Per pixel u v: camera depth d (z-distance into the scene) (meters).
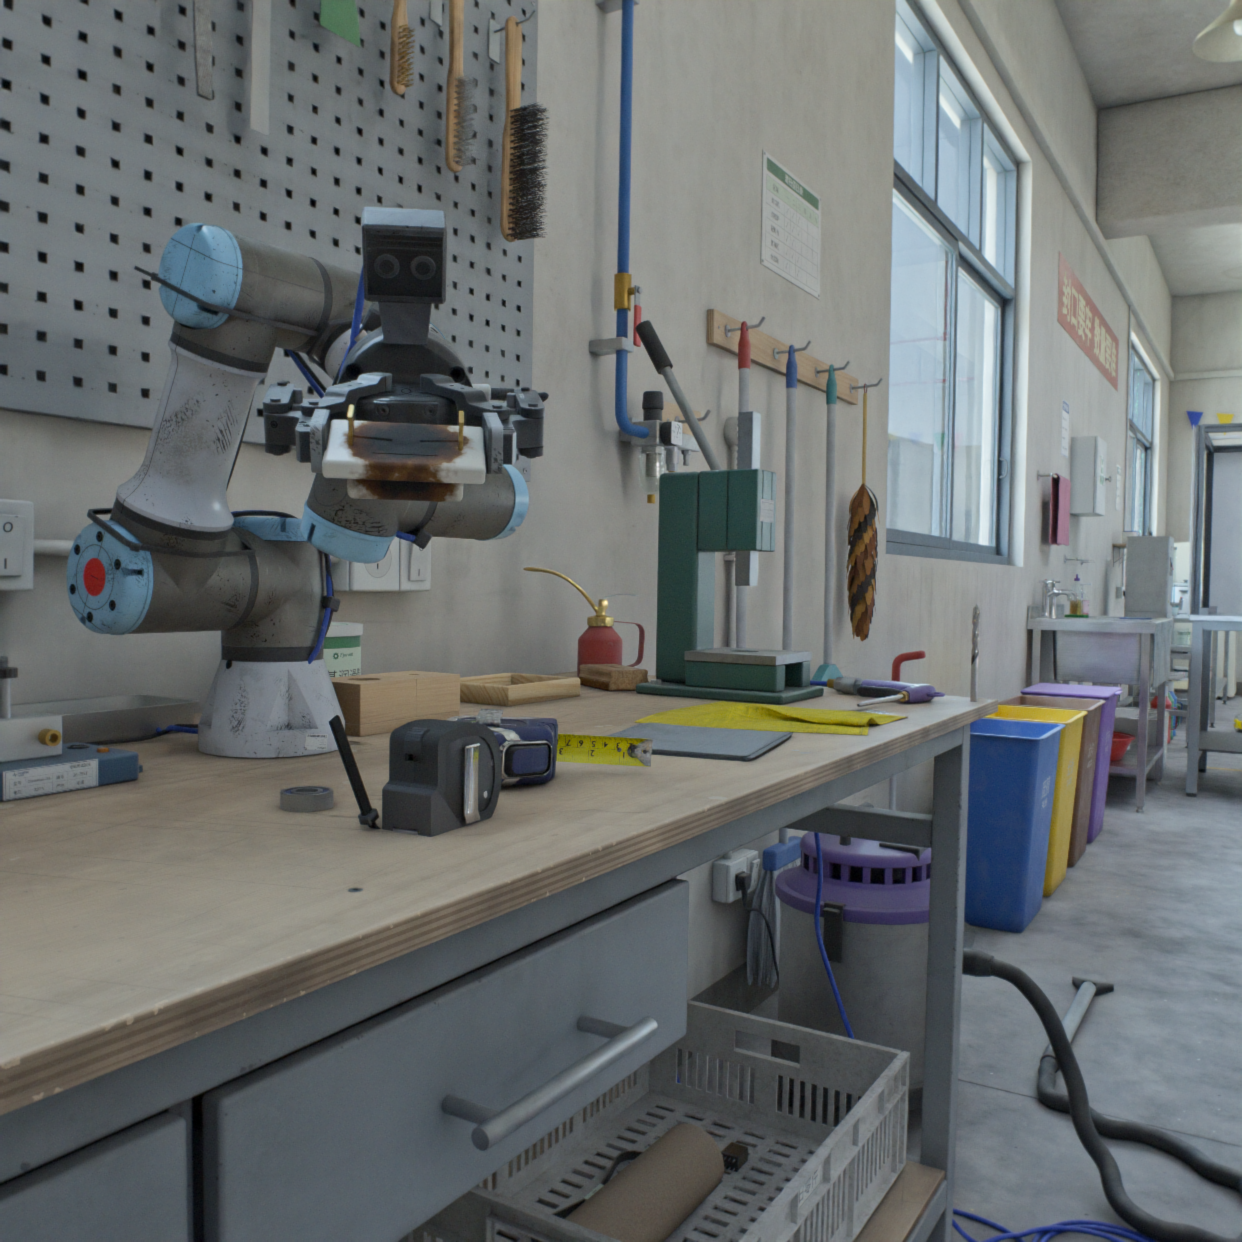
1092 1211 1.737
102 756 0.795
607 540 1.956
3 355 1.009
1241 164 6.100
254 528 0.940
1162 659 5.201
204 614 0.885
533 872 0.589
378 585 1.410
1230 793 5.373
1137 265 8.304
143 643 1.169
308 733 0.945
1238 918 3.316
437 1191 0.568
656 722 1.204
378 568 1.408
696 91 2.186
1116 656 4.939
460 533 0.807
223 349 0.801
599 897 0.703
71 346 1.066
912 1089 1.962
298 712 0.951
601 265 1.910
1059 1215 1.726
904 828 1.529
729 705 1.382
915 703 1.451
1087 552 6.586
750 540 1.467
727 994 2.443
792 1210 1.164
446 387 0.545
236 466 1.265
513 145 1.584
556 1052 0.659
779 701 1.404
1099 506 6.019
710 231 2.257
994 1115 2.059
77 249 1.067
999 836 3.158
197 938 0.467
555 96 1.776
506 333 1.656
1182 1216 1.722
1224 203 6.151
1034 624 5.085
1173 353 10.688
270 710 0.933
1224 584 5.968
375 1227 0.529
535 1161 1.449
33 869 0.568
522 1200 1.395
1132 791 5.398
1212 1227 1.691
